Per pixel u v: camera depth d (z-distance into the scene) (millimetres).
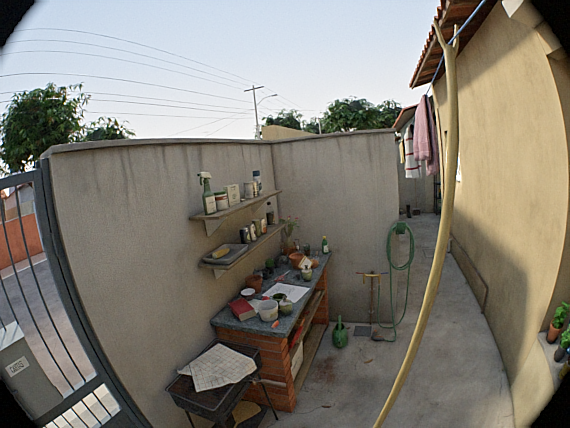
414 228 5670
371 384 1786
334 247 2609
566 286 860
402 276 3574
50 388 467
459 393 1370
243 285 2019
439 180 6513
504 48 1203
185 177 1450
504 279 1810
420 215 6689
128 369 941
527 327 1186
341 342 2303
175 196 1372
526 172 1390
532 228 1330
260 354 1546
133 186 1099
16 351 382
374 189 2351
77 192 816
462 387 1417
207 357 1334
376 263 2493
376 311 2598
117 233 1006
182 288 1383
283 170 2615
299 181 2584
